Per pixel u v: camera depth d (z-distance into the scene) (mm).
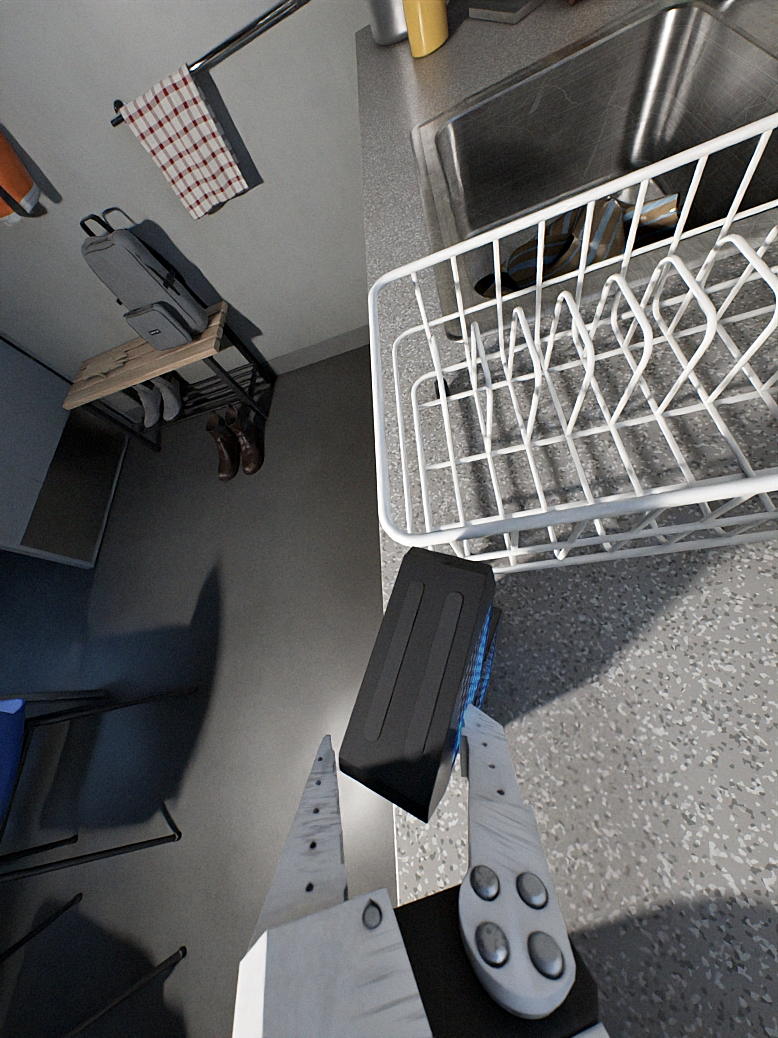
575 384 312
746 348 275
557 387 317
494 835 88
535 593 256
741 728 195
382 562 307
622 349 287
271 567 1450
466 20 715
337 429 1635
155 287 1307
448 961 73
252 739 1194
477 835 89
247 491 1673
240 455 1793
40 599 1874
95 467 1950
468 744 130
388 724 118
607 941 182
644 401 285
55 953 1138
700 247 322
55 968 1120
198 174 1130
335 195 1252
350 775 120
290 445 1699
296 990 67
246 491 1676
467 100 577
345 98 1048
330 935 74
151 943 1056
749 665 204
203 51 962
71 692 1366
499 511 266
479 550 282
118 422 1835
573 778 210
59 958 1128
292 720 1173
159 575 1649
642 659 221
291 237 1362
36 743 1500
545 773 215
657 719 208
